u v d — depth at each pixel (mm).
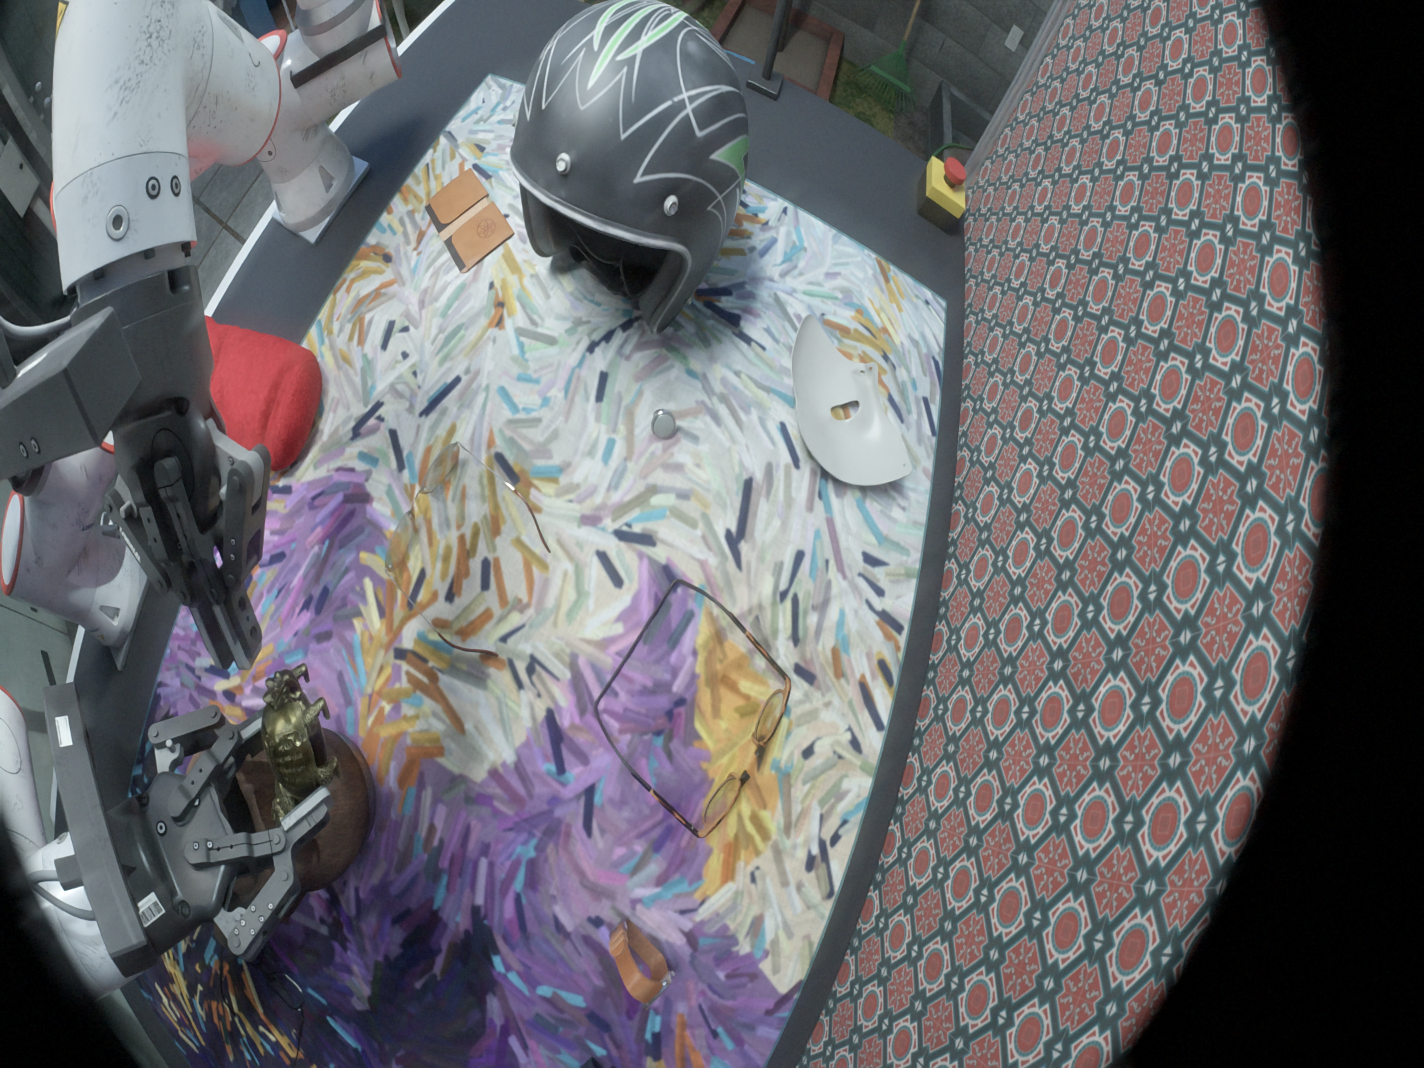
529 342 534
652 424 485
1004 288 472
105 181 98
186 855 128
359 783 330
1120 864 108
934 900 251
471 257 569
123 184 106
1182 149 171
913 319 563
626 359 529
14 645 438
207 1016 205
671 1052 282
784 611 437
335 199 591
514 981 306
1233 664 78
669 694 410
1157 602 156
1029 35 1519
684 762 388
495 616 430
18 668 417
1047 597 272
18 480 191
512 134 658
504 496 472
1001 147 539
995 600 341
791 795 375
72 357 69
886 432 479
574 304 553
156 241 125
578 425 500
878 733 392
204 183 1925
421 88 709
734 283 569
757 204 618
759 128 678
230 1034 206
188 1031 178
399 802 361
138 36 97
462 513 464
